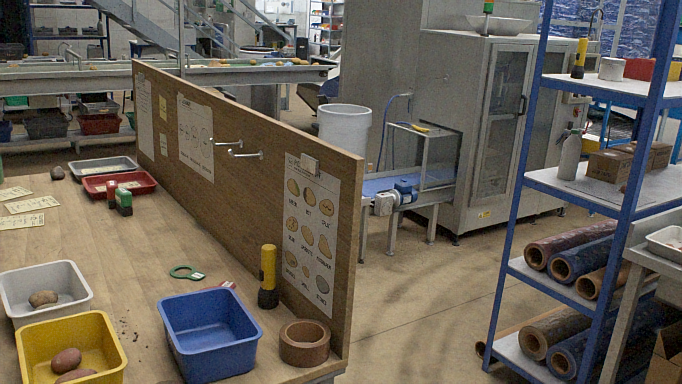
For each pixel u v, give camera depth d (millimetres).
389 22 4102
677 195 2099
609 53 5269
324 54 13686
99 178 1971
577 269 2158
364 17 4339
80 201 1821
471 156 3648
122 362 924
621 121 5501
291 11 14352
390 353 2641
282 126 1177
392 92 4190
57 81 4637
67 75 4617
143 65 1989
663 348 1909
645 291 2189
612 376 1982
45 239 1535
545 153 4105
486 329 2887
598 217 4597
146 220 1708
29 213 1699
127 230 1630
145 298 1280
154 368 1045
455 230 3835
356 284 3265
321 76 6098
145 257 1475
